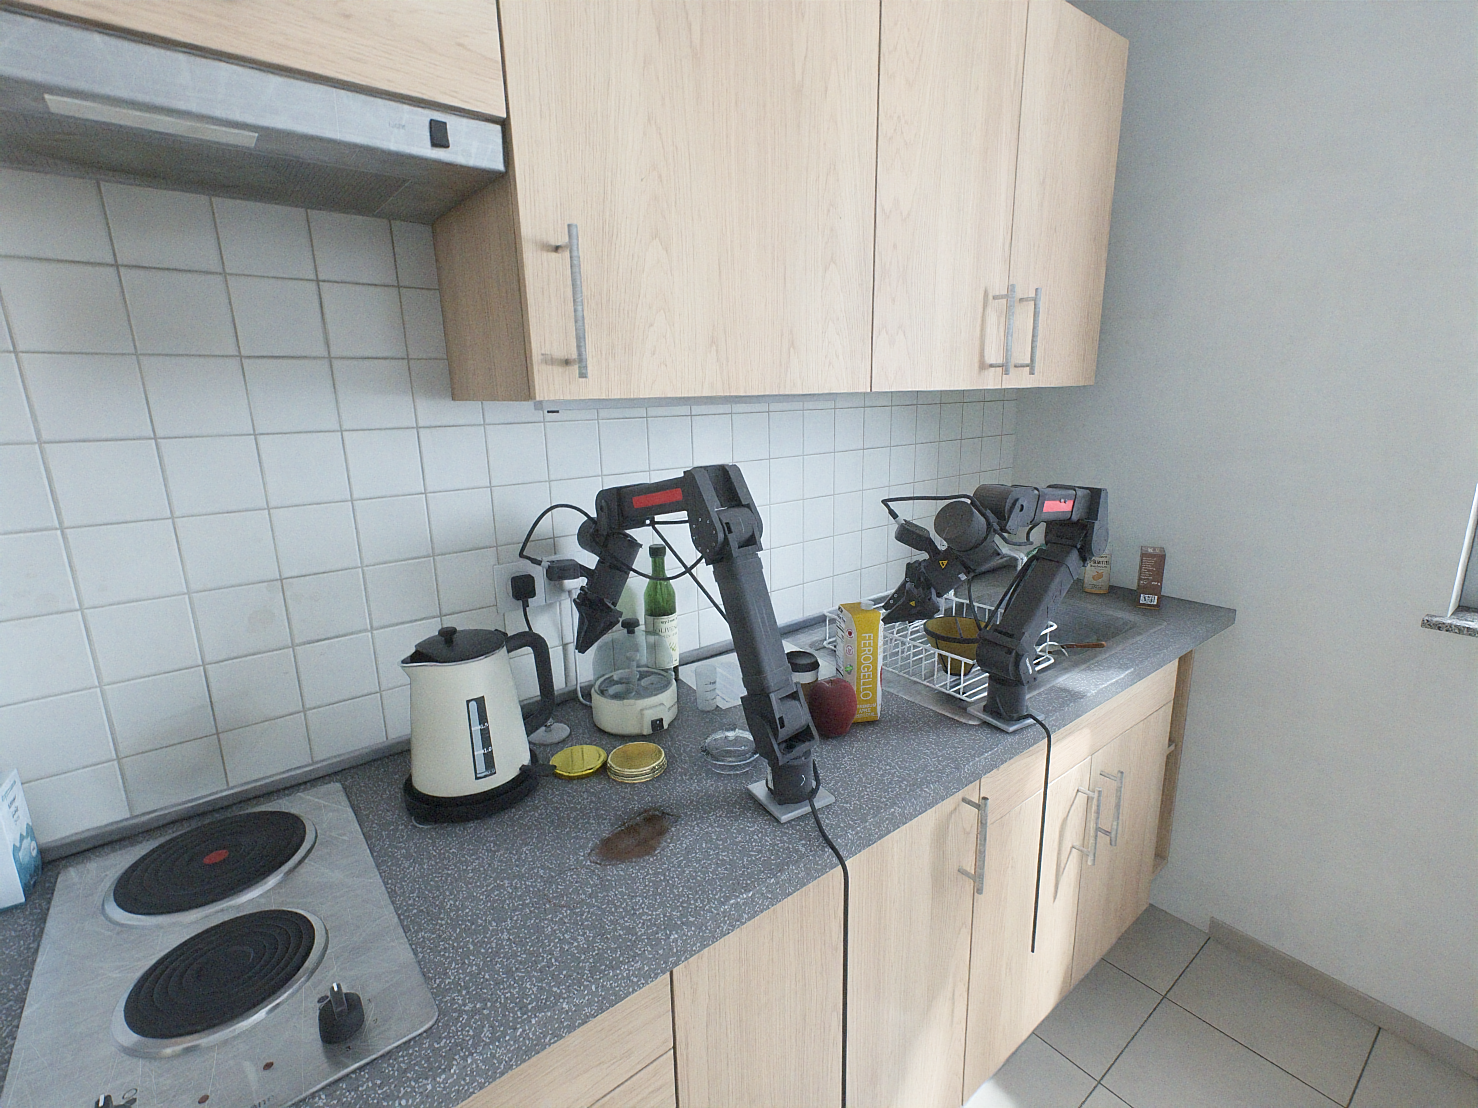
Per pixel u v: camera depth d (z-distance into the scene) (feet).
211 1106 1.832
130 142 2.233
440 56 2.335
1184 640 4.971
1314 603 5.208
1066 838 4.569
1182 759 6.103
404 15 2.255
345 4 2.158
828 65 3.346
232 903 2.530
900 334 3.983
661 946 2.327
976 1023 4.177
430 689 2.961
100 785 2.931
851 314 3.714
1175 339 5.640
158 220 2.757
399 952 2.303
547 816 3.038
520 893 2.579
